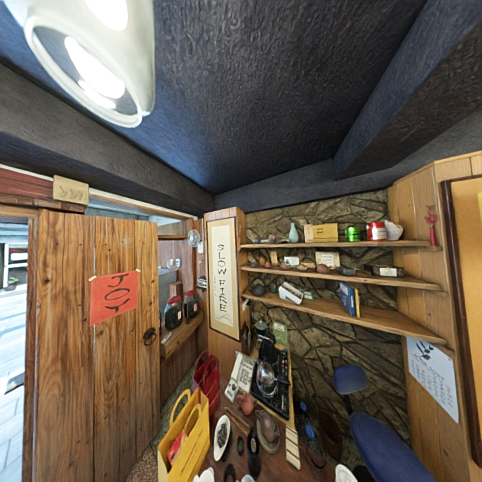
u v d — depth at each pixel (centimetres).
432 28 31.9
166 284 193.6
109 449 74.8
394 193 78.1
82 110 55.8
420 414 70.3
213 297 130.0
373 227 72.0
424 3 33.3
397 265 79.1
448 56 30.0
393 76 43.1
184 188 114.3
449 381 56.2
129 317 86.9
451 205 53.3
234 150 84.1
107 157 64.2
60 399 61.2
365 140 58.8
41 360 57.5
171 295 174.6
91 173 64.6
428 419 66.2
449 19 28.8
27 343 56.5
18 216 56.3
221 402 71.3
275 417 66.9
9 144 45.0
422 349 66.9
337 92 53.0
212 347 131.3
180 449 46.1
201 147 80.2
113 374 78.2
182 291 178.8
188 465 45.8
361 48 40.8
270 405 69.0
